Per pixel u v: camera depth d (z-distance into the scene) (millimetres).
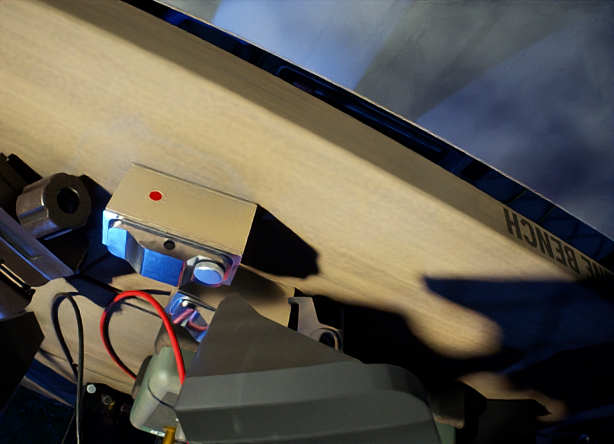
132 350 327
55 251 204
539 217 675
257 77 173
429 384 287
